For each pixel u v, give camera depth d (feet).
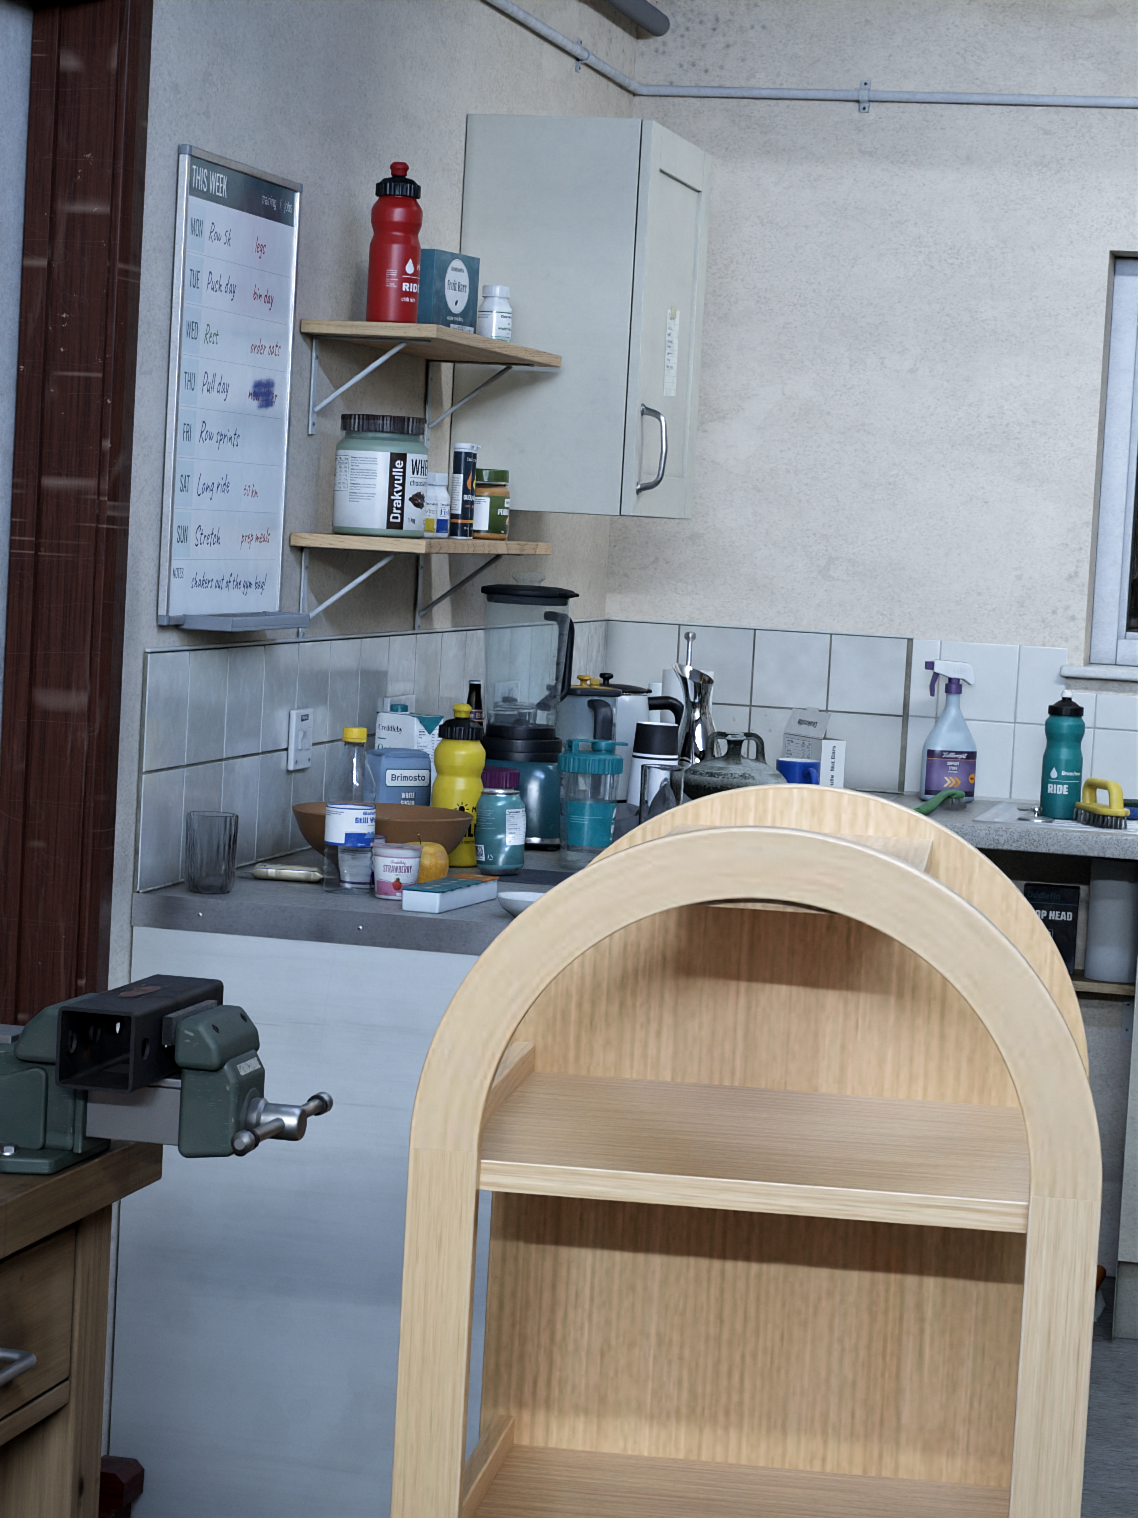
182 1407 14.202
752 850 7.852
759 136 21.949
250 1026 8.553
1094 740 21.620
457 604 18.788
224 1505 14.180
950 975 7.810
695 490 22.166
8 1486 8.892
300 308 15.770
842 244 21.860
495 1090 8.677
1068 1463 7.840
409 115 17.257
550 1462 9.292
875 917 7.824
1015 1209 7.894
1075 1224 7.806
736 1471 9.302
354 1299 14.000
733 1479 9.222
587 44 20.819
